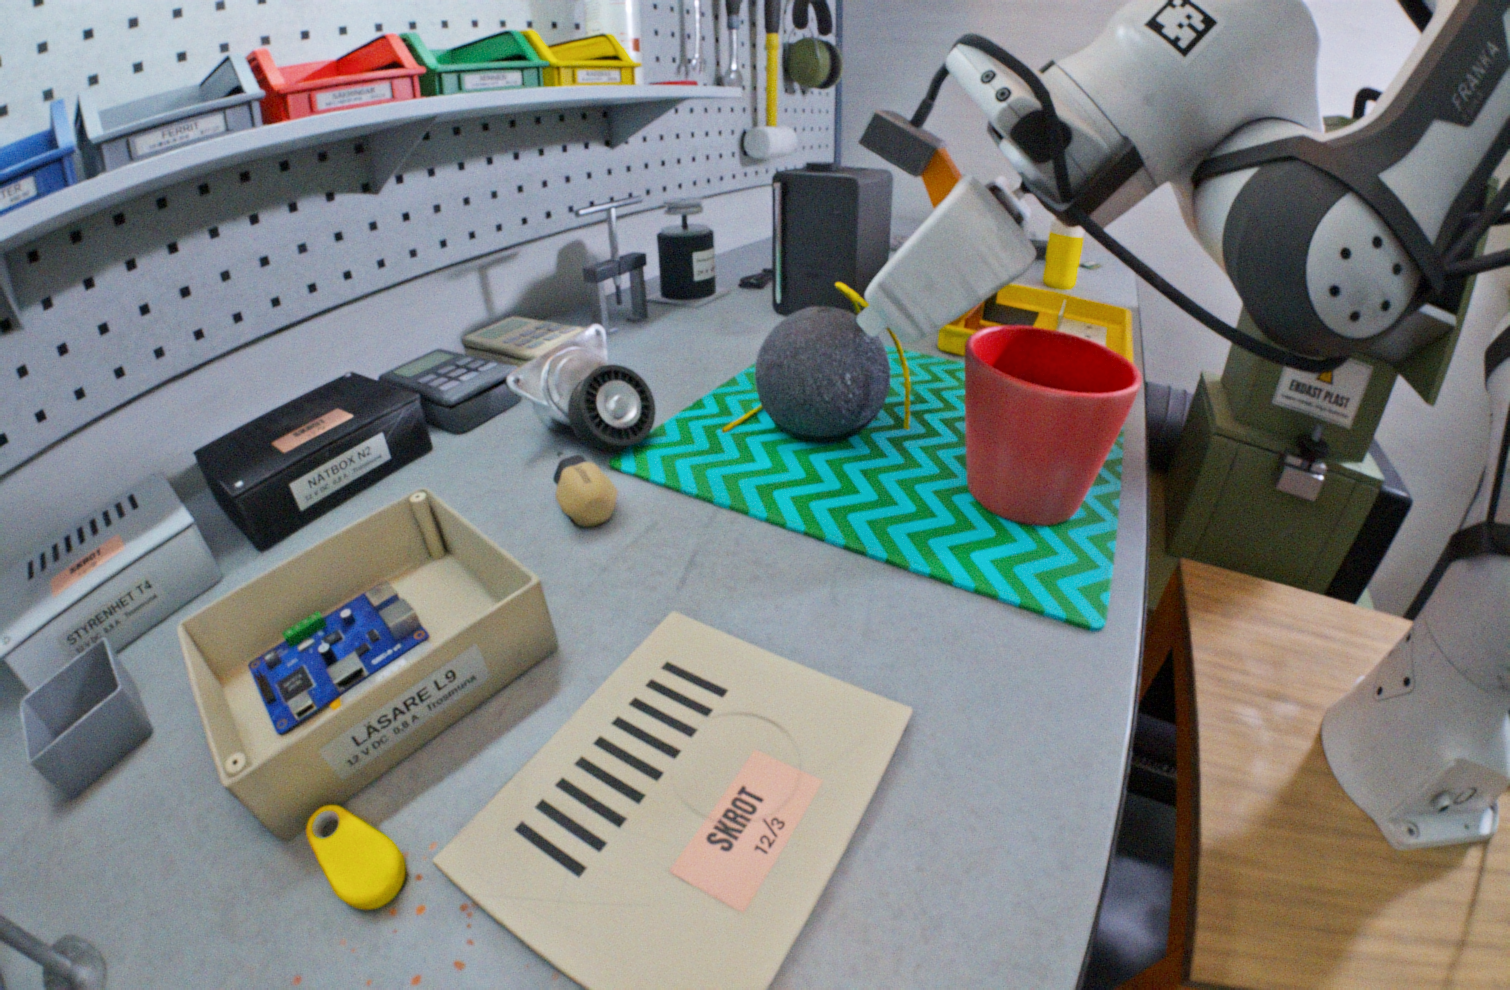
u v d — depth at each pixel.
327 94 0.310
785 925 0.174
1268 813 0.327
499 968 0.163
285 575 0.274
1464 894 0.210
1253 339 0.222
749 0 0.851
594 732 0.241
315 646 0.274
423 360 0.534
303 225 0.441
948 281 0.271
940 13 1.050
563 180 0.684
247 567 0.336
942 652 0.282
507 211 0.631
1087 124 0.245
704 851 0.197
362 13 0.402
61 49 0.201
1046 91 0.225
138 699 0.228
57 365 0.285
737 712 0.250
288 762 0.185
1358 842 0.284
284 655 0.267
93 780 0.188
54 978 0.099
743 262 0.937
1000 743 0.237
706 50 0.813
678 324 0.684
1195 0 0.190
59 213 0.186
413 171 0.516
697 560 0.344
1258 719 0.397
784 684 0.262
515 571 0.277
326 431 0.388
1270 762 0.362
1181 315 1.103
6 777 0.170
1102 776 0.218
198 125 0.245
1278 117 0.217
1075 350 0.365
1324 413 0.587
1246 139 0.217
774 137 0.943
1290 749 0.367
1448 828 0.253
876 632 0.295
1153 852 0.937
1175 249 1.047
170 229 0.339
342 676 0.250
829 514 0.371
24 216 0.167
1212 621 0.495
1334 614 0.480
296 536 0.364
